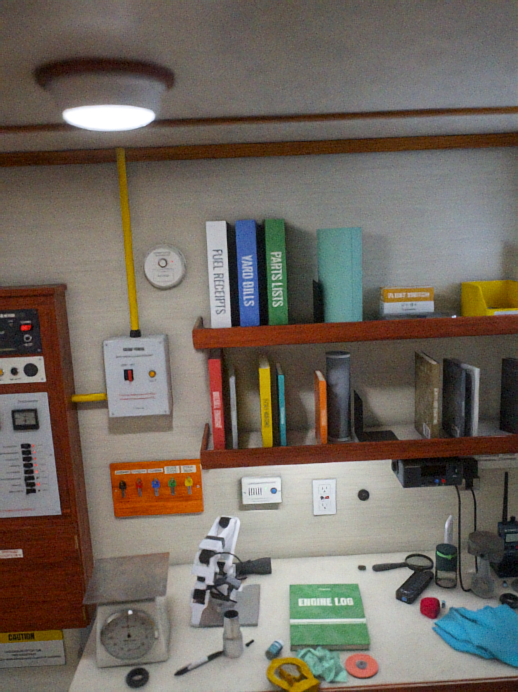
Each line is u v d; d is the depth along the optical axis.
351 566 1.802
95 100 0.810
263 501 1.792
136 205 1.645
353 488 1.826
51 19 0.631
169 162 1.626
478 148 1.645
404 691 1.331
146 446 1.779
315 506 1.826
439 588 1.676
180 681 1.371
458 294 1.721
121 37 0.698
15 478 1.669
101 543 1.835
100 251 1.666
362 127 1.426
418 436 1.680
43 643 1.891
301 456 1.551
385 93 1.062
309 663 1.367
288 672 1.385
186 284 1.691
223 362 1.738
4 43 0.702
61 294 1.649
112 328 1.708
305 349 1.738
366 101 1.125
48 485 1.676
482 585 1.681
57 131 1.245
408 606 1.604
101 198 1.638
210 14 0.636
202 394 1.754
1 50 0.727
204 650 1.469
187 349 1.727
